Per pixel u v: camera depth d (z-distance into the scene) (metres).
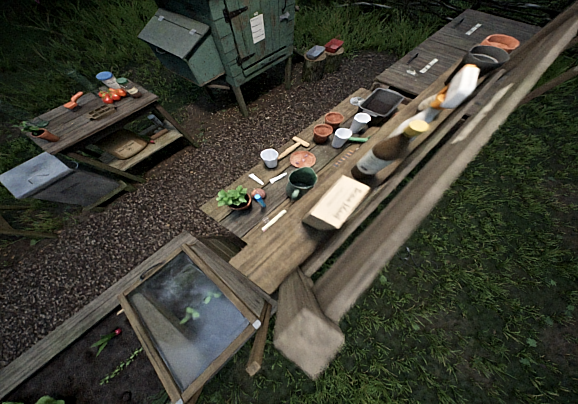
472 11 1.492
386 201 1.691
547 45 0.436
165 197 1.729
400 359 1.240
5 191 1.751
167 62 1.479
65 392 0.796
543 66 0.358
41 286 1.440
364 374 1.171
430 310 1.346
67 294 1.415
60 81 2.350
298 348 0.172
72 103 1.168
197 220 1.637
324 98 2.228
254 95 2.261
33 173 1.228
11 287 1.439
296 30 2.607
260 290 0.895
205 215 1.655
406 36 2.382
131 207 1.692
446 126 0.551
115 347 0.852
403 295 1.389
